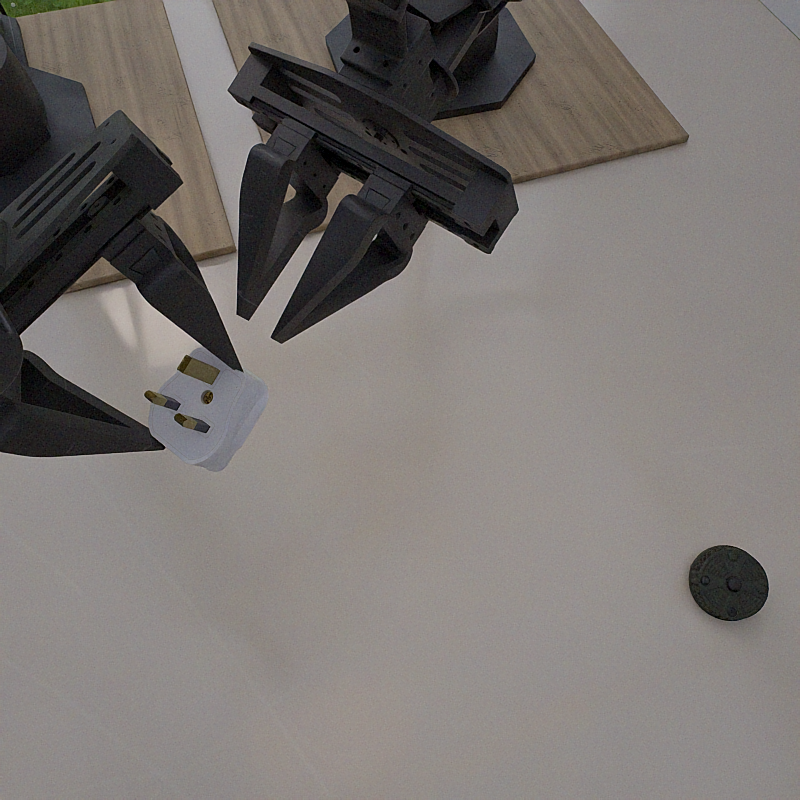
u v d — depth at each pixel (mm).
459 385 508
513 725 395
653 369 518
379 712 397
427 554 444
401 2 240
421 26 274
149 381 506
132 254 248
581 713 398
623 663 413
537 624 423
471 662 411
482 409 498
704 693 405
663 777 383
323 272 296
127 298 544
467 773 382
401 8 240
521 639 418
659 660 414
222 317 536
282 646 414
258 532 449
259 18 719
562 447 484
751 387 512
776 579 440
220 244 562
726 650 417
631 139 634
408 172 290
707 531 455
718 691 406
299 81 320
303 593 430
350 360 518
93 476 467
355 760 384
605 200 607
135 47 691
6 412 259
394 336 530
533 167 613
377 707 398
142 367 512
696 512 462
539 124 642
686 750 390
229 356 302
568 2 743
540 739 391
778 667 413
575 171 624
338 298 318
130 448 308
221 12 723
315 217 341
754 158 637
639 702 402
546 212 598
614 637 420
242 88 321
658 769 385
